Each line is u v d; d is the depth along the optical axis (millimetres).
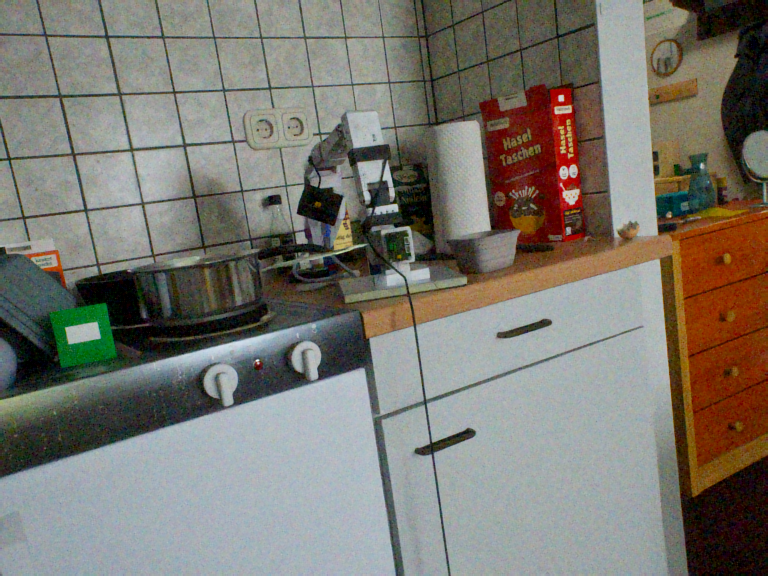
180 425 786
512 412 1075
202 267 852
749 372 2279
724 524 1982
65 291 884
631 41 1332
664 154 4156
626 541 1240
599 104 1312
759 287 2280
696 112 4119
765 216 2249
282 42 1482
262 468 843
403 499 973
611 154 1323
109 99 1305
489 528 1063
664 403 1456
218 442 811
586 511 1180
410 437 973
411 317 942
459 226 1403
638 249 1188
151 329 992
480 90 1564
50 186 1260
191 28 1379
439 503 942
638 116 1357
